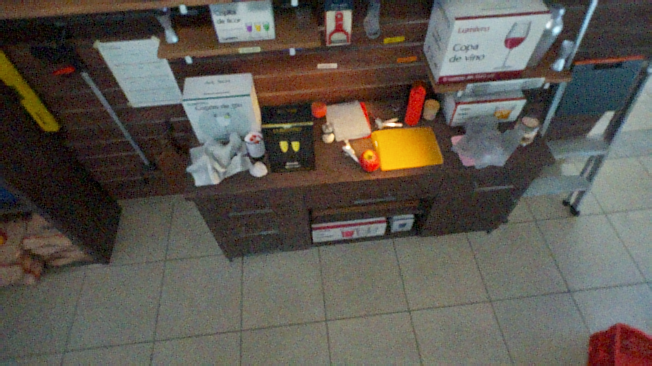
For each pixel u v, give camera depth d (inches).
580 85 61.83
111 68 54.94
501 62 50.47
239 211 60.32
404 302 72.18
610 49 62.54
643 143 93.93
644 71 61.44
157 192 80.79
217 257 77.91
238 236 63.53
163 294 73.62
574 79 61.07
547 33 49.36
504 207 69.31
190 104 53.53
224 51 45.72
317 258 77.52
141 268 76.73
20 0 38.35
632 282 73.87
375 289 73.69
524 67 51.67
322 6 50.89
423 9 52.90
